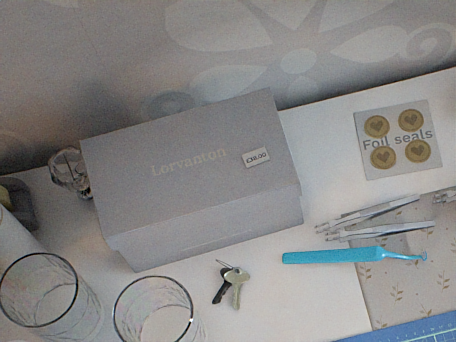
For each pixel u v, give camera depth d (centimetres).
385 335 85.5
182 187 80.2
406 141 92.4
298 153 92.7
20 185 90.2
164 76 87.1
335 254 87.4
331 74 94.1
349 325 86.3
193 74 87.9
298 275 88.3
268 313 87.2
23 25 75.7
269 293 87.8
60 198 92.4
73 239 90.8
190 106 93.2
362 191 90.9
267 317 87.0
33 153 94.7
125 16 77.5
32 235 85.0
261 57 88.0
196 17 79.9
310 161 92.4
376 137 92.6
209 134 81.8
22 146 92.9
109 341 87.0
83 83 85.1
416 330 85.5
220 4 79.0
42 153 95.1
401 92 94.4
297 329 86.5
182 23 80.2
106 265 89.7
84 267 89.7
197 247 87.6
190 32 81.7
